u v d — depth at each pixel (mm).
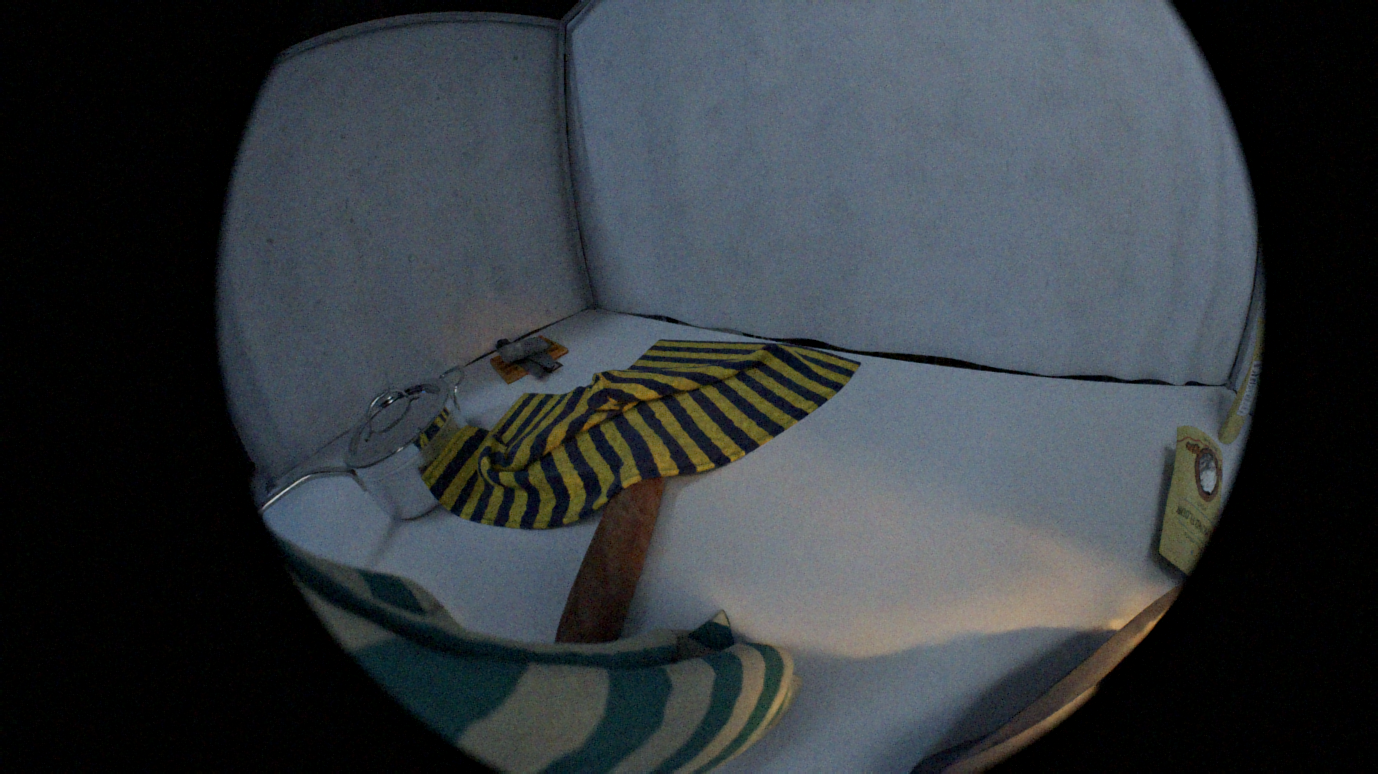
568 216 813
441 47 325
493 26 429
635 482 254
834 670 94
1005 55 220
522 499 245
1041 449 213
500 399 444
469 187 545
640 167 659
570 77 680
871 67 339
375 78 197
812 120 433
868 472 273
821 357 504
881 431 326
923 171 369
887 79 337
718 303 657
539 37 572
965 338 415
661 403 427
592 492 269
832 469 288
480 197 584
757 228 542
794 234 521
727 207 568
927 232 399
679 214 615
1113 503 91
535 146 689
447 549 149
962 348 422
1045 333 315
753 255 567
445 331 527
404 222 400
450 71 384
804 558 195
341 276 258
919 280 430
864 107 372
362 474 117
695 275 648
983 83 265
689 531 232
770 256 548
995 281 357
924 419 327
